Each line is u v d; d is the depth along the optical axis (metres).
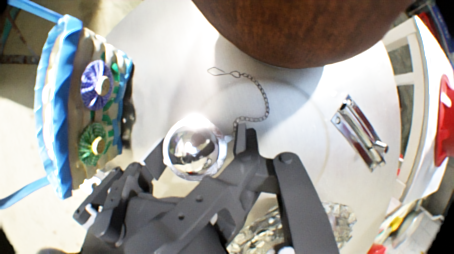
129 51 0.155
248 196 0.064
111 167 0.193
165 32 0.137
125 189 0.057
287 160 0.052
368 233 0.087
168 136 0.115
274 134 0.121
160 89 0.146
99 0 0.296
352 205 0.101
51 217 0.085
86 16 0.254
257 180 0.060
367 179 0.094
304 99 0.110
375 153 0.082
